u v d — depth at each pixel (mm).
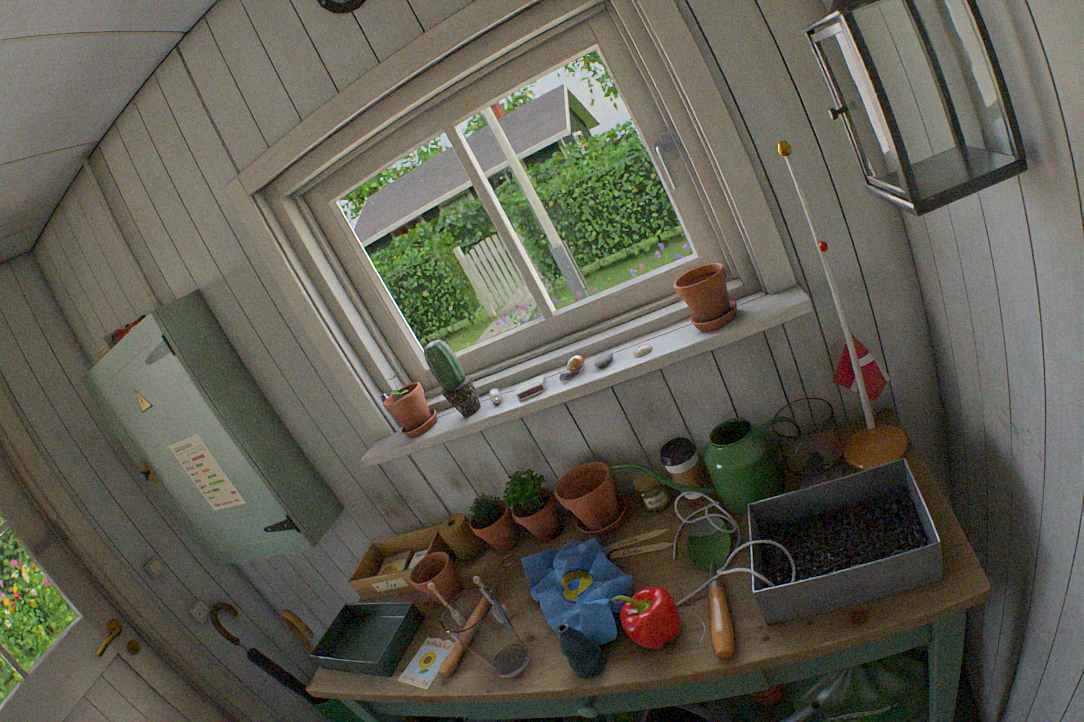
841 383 808
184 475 1156
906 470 645
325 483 1245
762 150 754
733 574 729
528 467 1086
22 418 1065
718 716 909
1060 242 332
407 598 1049
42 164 875
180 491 1192
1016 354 487
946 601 495
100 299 1198
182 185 994
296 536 1130
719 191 823
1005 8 269
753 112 735
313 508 1181
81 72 708
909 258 762
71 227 1125
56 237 1156
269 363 1130
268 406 1174
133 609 1167
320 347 1064
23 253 1185
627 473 1042
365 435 1149
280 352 1109
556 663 730
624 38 792
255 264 1031
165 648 1211
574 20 795
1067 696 386
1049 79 260
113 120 956
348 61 825
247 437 1089
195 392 1016
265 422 1149
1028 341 448
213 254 1046
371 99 835
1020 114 321
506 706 786
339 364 1070
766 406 922
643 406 974
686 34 700
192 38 854
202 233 1031
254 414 1129
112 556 1171
